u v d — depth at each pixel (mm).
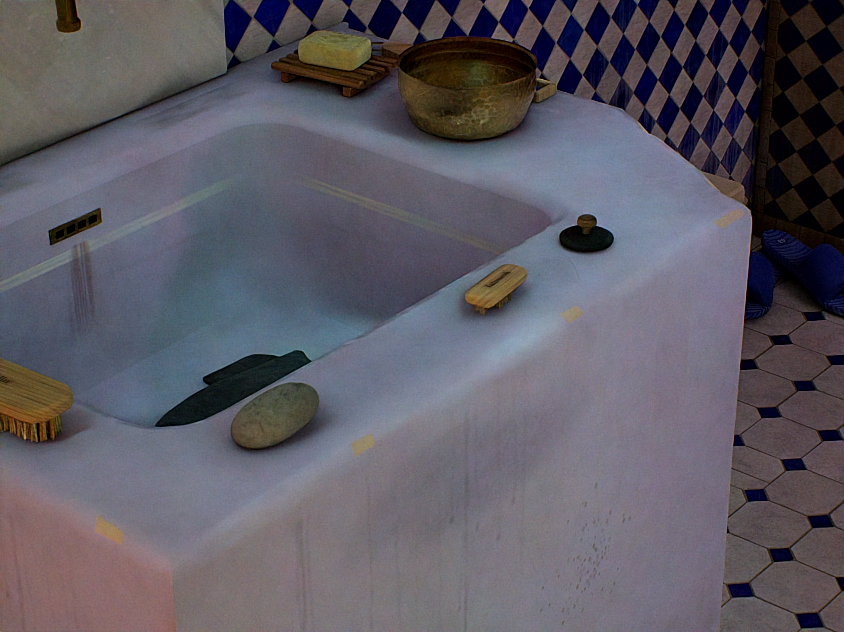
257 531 1669
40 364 2266
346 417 1789
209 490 1688
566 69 3115
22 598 1762
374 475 1775
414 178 2314
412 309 1968
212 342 2426
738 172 3648
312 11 2617
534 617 2079
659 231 2114
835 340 3398
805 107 3576
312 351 2407
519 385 1918
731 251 2169
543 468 2000
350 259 2427
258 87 2470
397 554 1842
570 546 2093
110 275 2317
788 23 3535
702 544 2333
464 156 2285
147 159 2314
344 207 2404
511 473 1956
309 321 2464
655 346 2102
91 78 2329
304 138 2407
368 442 1764
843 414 3188
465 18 2876
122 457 1733
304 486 1706
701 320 2164
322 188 2412
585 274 2029
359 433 1768
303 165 2424
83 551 1670
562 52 3093
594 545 2132
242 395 2231
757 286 3470
